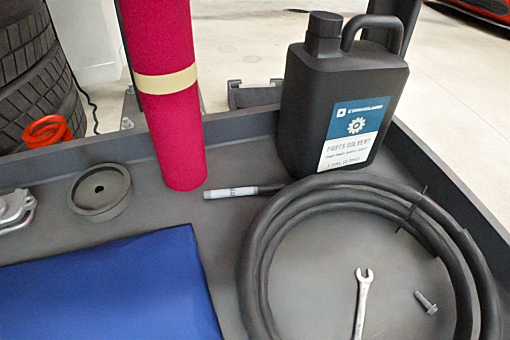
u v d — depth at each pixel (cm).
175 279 32.2
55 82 64.1
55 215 40.3
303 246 39.3
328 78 33.8
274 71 119.7
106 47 100.4
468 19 273.1
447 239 40.4
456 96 116.7
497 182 76.4
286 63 40.2
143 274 31.9
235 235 40.2
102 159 47.3
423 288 34.6
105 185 43.2
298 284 35.2
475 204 37.8
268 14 188.9
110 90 104.5
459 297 30.1
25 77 53.6
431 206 37.3
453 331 30.1
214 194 43.8
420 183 48.7
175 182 43.9
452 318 31.3
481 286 27.1
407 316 31.9
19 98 51.6
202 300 31.3
